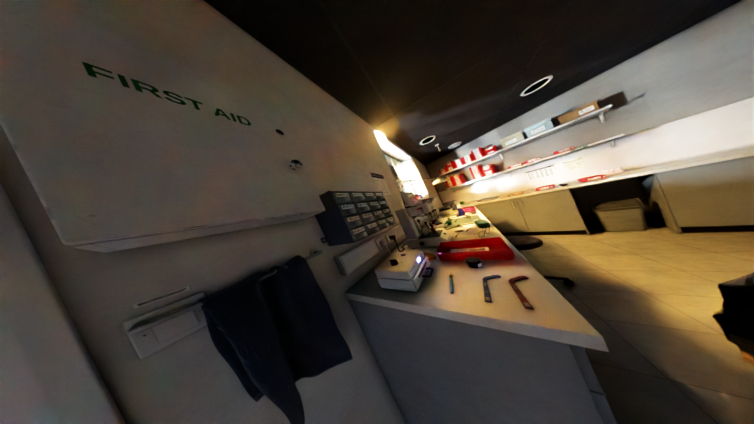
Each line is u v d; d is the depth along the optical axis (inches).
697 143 56.52
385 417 20.05
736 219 46.87
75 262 8.51
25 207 8.02
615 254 52.76
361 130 49.45
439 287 16.94
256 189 12.28
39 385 6.79
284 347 13.64
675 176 51.33
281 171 14.67
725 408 18.93
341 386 17.14
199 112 11.07
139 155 8.19
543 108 80.58
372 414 18.82
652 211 67.78
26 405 6.53
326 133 32.83
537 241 43.37
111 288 9.03
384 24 28.71
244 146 12.75
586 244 63.73
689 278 37.04
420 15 28.78
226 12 22.27
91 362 7.85
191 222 8.82
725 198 46.96
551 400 10.69
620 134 62.30
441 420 17.78
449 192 137.30
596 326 31.88
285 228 18.50
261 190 12.57
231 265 13.52
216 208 9.92
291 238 18.64
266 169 13.55
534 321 10.19
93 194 6.78
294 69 31.89
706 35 50.03
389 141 72.84
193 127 10.48
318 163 27.38
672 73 55.59
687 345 25.44
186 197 9.02
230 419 10.66
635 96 61.92
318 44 29.12
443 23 31.10
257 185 12.46
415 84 44.98
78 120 7.13
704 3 43.06
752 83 47.93
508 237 52.05
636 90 61.36
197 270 11.88
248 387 10.73
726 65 49.50
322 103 35.99
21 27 6.84
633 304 34.38
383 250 34.19
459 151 118.97
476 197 121.57
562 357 9.64
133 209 7.45
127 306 9.22
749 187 44.17
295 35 26.93
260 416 11.77
